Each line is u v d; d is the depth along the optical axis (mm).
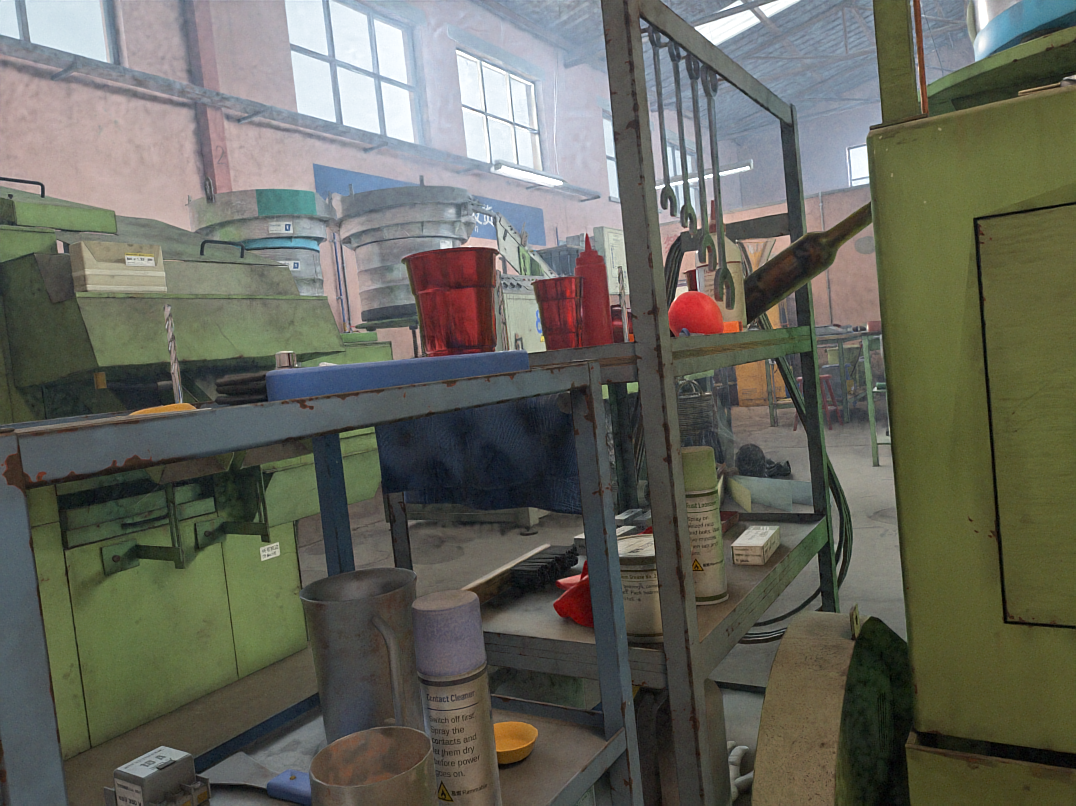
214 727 2040
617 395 1649
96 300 1752
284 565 2521
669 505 853
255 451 2055
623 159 842
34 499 1912
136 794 635
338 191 7147
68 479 347
